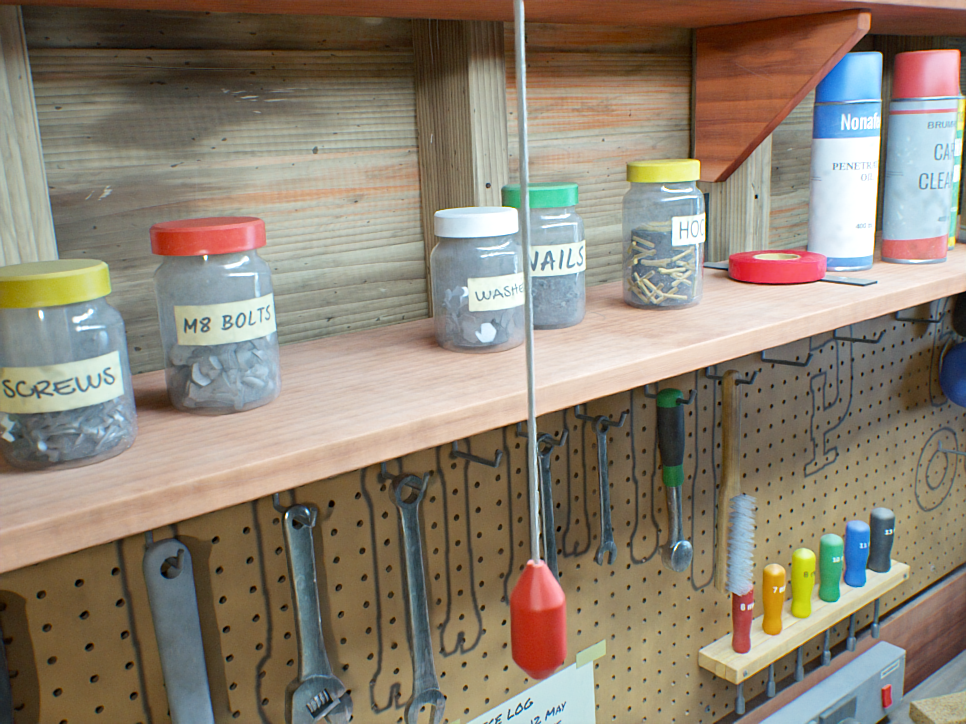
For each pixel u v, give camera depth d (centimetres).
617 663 106.9
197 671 69.2
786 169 131.7
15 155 63.1
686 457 108.6
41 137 72.7
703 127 102.6
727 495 107.4
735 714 126.3
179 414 59.6
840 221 98.2
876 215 143.5
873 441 134.4
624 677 108.1
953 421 148.8
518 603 35.0
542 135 103.7
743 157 100.5
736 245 115.0
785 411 119.5
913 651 154.1
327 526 80.0
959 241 116.1
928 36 132.7
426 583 87.7
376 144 91.0
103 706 70.4
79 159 74.7
